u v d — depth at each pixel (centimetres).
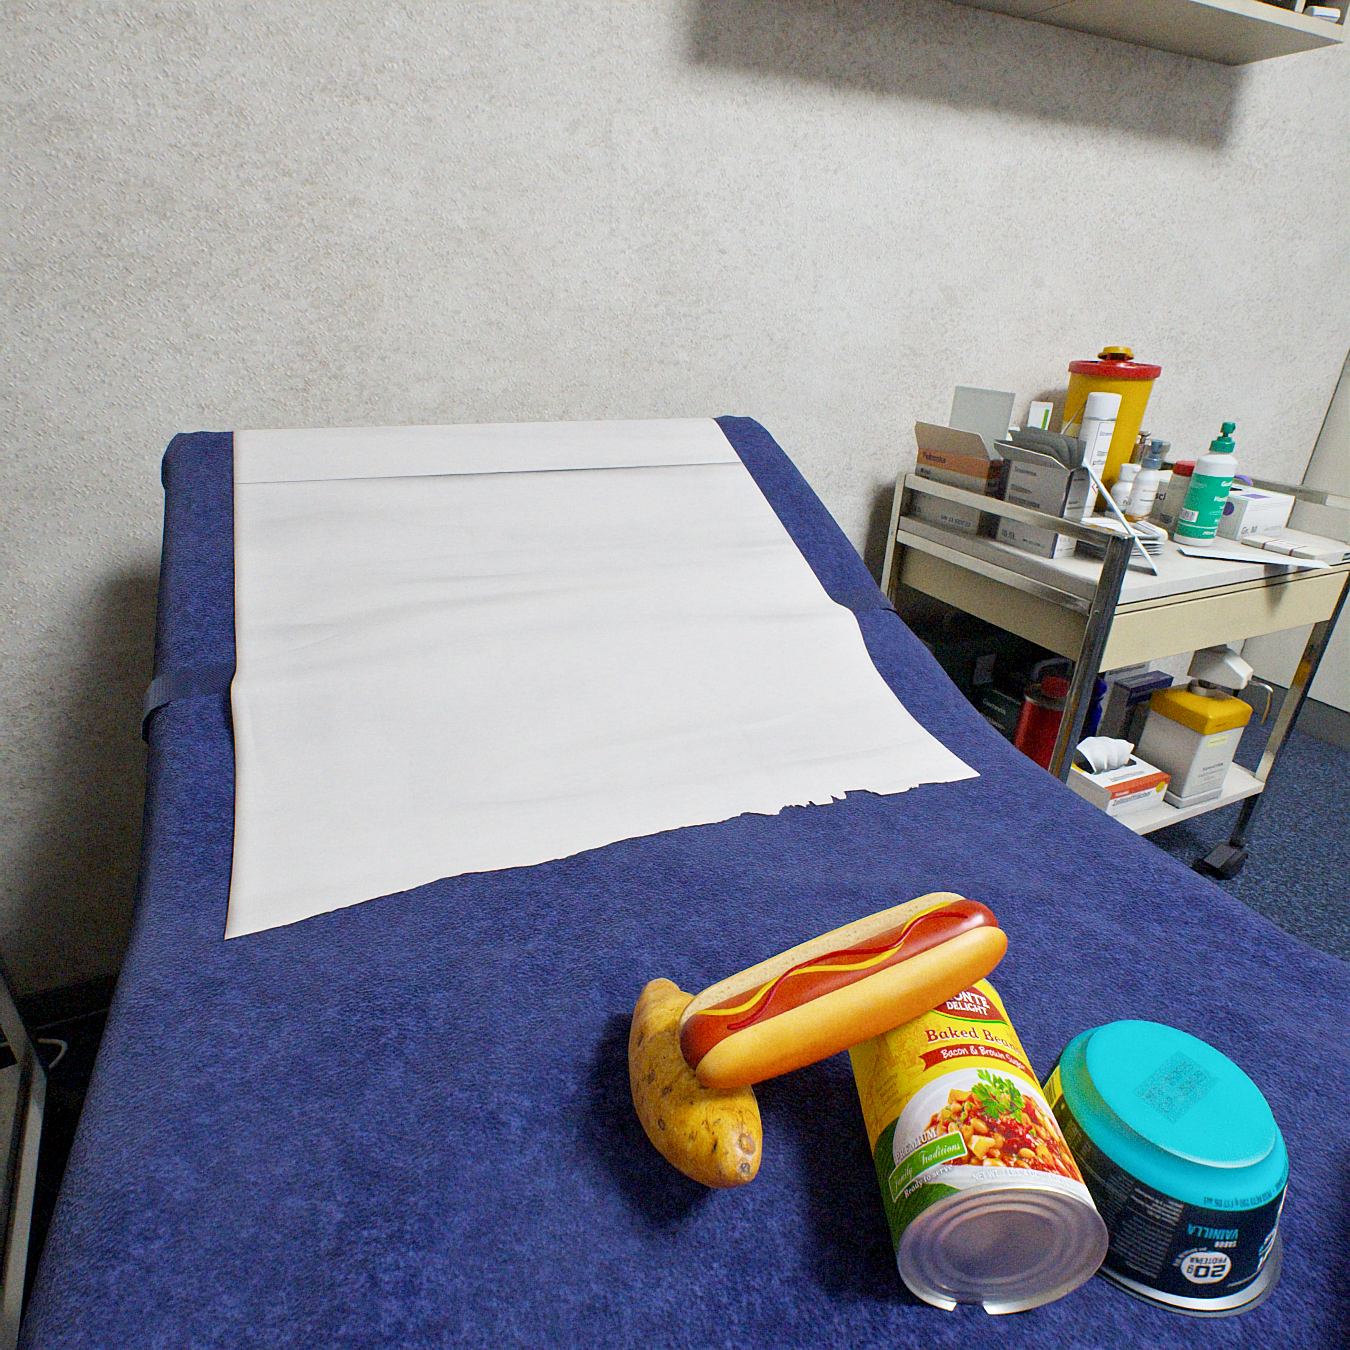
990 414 128.8
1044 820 60.1
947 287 135.2
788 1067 32.0
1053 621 117.6
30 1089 94.0
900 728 71.0
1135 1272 31.5
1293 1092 39.7
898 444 143.7
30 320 87.0
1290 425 191.3
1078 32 127.0
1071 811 61.4
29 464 91.8
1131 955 47.3
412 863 53.1
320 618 67.7
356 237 96.7
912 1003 32.8
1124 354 141.9
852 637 77.9
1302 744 206.1
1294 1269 32.4
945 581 135.8
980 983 36.4
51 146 82.4
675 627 72.6
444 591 71.9
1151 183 145.0
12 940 111.7
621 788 61.3
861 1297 30.7
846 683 74.8
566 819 57.9
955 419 134.8
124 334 90.9
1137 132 139.4
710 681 71.5
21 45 78.7
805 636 76.2
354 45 89.6
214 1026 41.2
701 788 61.9
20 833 106.7
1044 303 145.3
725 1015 32.7
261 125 88.9
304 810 56.3
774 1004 32.8
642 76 103.1
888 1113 32.2
